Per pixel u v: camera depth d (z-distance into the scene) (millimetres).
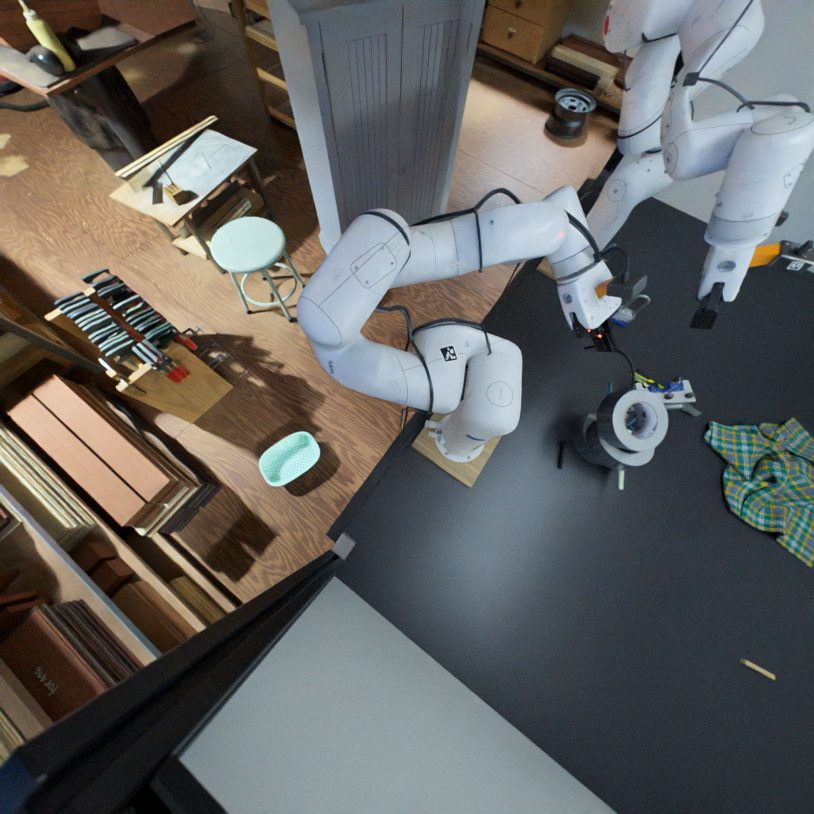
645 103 660
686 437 838
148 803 118
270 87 2822
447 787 308
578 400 860
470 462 768
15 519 949
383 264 386
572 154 2710
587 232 480
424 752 333
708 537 747
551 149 2719
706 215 1141
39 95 2600
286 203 2305
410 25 1089
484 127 2782
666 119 484
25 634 757
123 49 1505
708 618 684
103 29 1541
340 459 1646
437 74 1265
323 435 1688
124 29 1575
